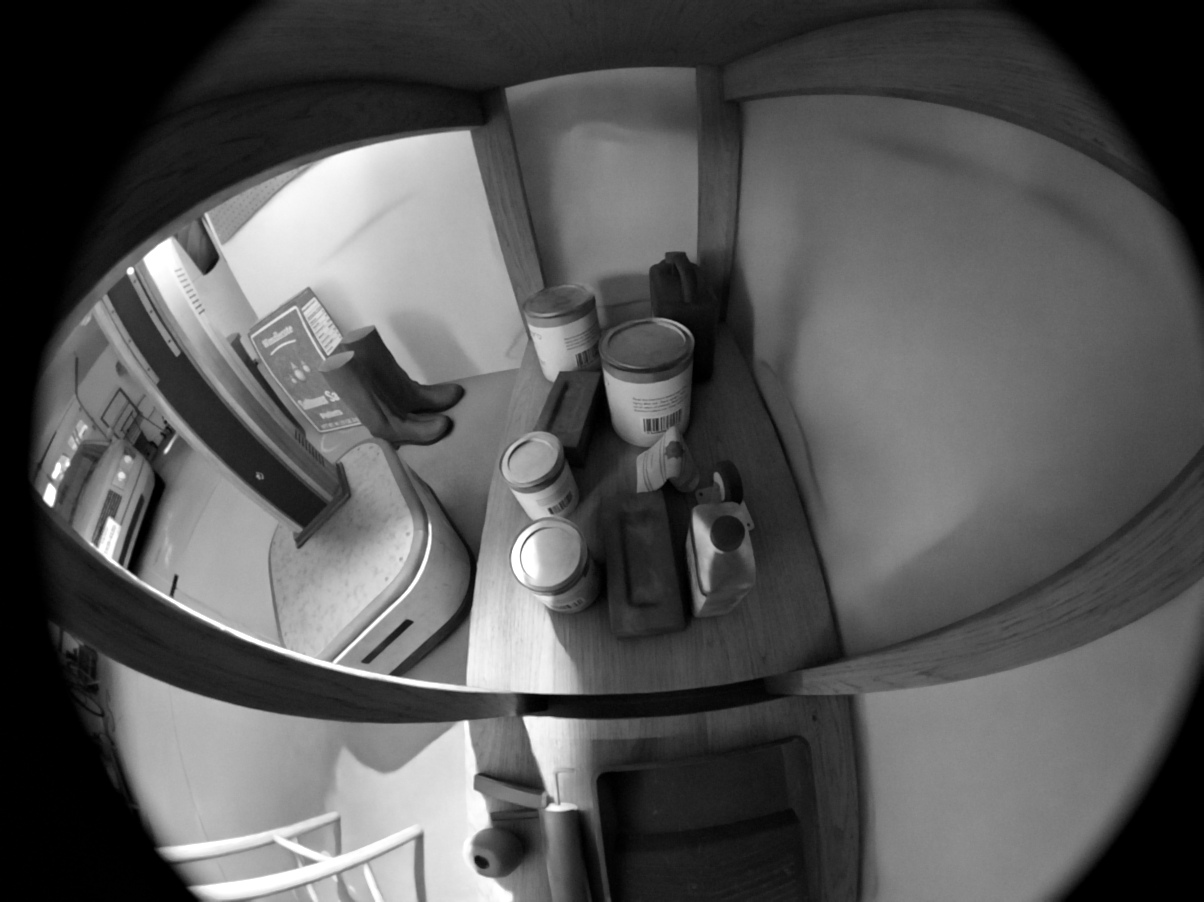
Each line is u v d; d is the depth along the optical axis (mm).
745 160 537
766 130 403
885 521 352
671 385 555
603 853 246
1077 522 94
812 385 517
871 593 377
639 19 156
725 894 203
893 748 263
